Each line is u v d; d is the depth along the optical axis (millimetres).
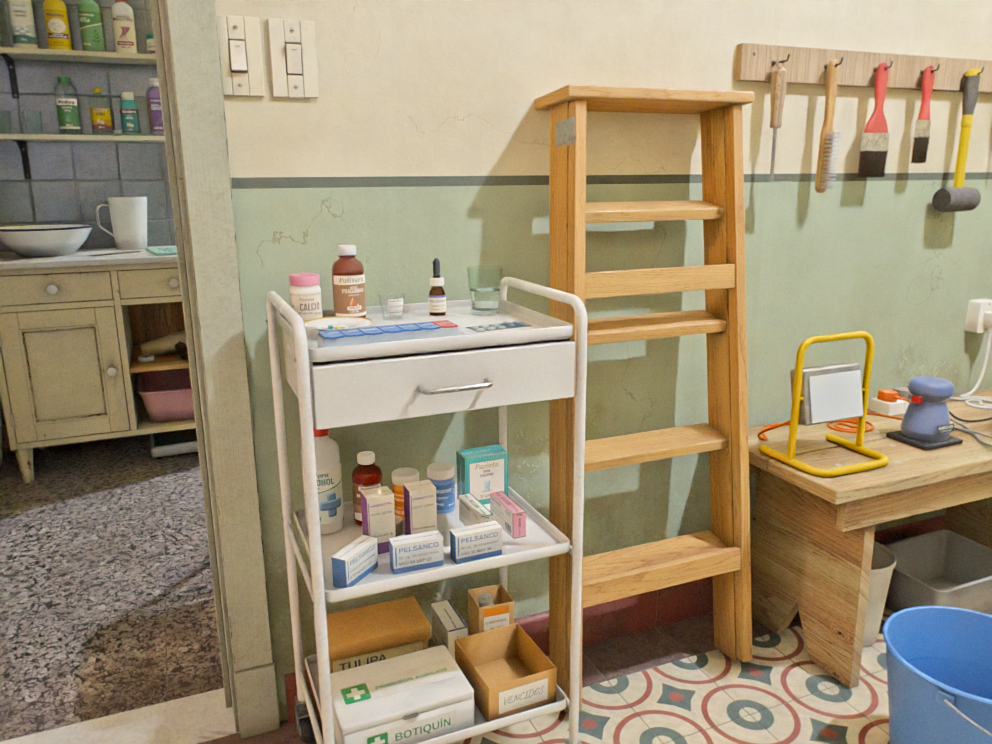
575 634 1263
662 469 1712
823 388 1497
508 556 1186
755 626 1789
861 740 1427
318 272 1324
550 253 1424
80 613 1863
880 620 1709
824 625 1615
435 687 1243
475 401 1102
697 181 1579
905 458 1552
